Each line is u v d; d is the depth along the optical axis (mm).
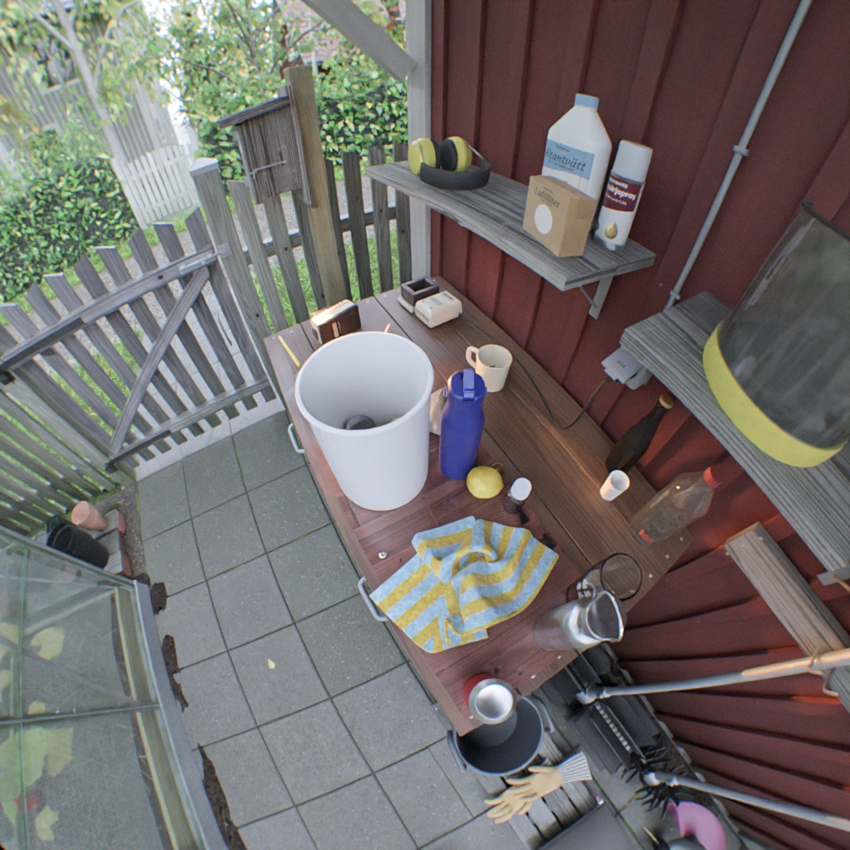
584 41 352
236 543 1460
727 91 249
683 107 314
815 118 195
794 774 418
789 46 168
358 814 806
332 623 1275
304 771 894
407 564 597
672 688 630
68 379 1059
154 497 1571
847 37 133
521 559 588
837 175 200
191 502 1569
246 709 1021
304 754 936
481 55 531
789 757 439
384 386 650
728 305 414
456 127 744
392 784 885
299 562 1427
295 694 1083
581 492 684
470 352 843
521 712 981
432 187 614
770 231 306
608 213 427
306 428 779
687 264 429
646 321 358
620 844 630
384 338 556
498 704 371
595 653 996
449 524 644
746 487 485
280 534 1499
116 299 978
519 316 934
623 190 386
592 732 856
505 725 993
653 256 474
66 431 1150
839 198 209
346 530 641
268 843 705
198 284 1160
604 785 834
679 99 312
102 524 1321
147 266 1010
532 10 382
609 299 638
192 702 1003
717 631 620
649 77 316
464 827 780
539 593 565
